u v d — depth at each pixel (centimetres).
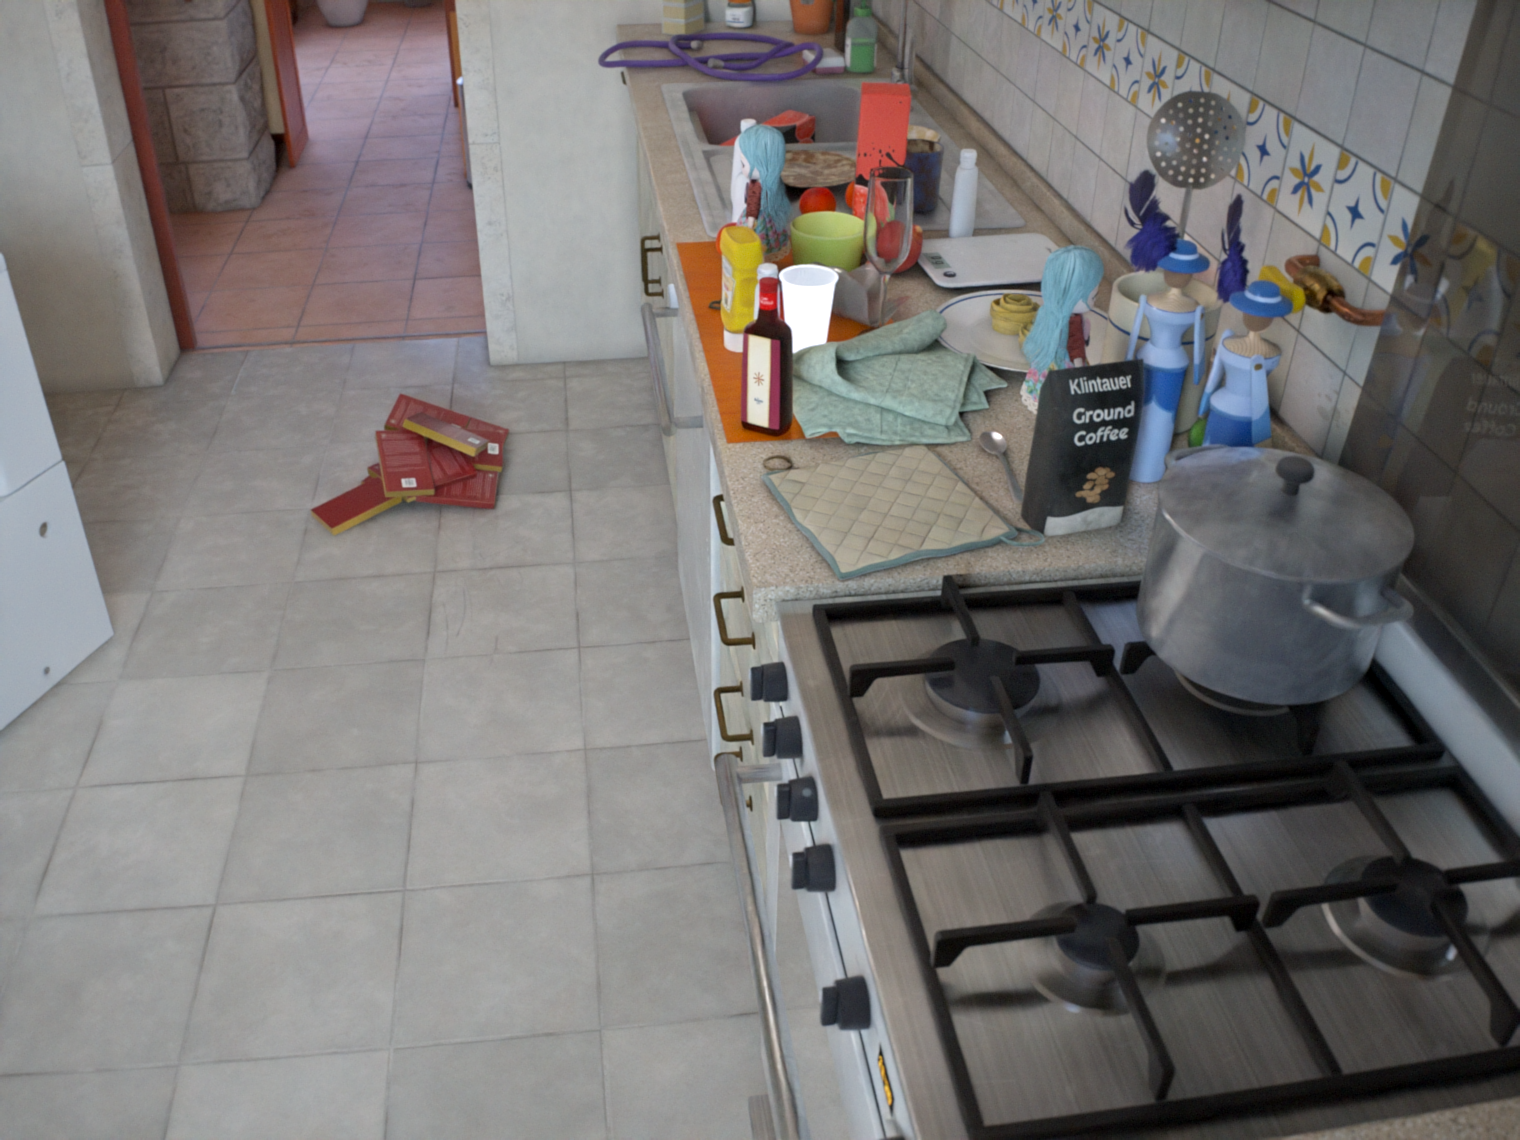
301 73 639.5
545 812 225.6
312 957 199.3
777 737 116.2
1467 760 105.0
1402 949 90.7
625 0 318.4
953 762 106.9
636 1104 179.3
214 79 449.8
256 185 475.6
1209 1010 86.8
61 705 247.1
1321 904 94.3
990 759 107.2
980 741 108.5
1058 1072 83.0
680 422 192.0
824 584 125.1
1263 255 145.6
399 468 299.8
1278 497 105.4
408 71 639.7
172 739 239.6
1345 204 128.7
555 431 336.4
